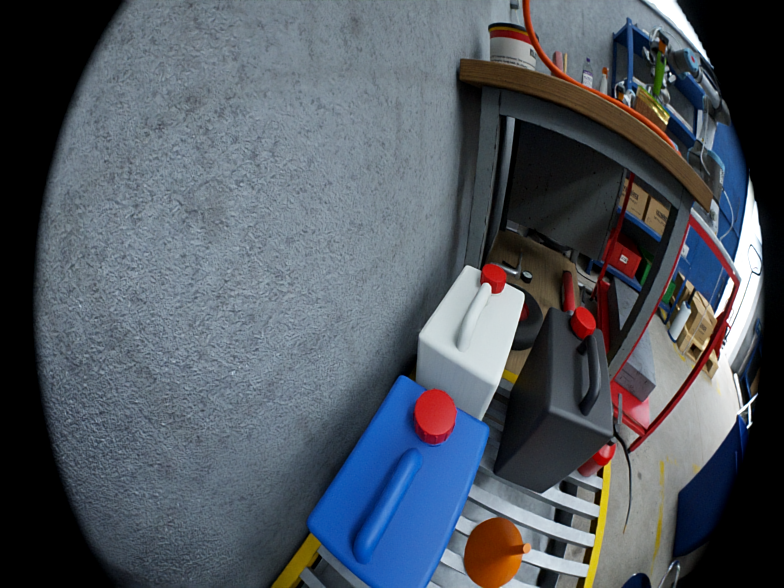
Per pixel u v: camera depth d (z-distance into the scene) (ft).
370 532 0.465
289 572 0.869
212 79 0.248
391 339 1.398
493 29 1.046
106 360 0.167
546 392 0.850
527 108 1.051
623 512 1.324
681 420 1.600
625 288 2.807
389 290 1.194
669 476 1.183
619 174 1.670
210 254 0.386
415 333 1.777
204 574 0.384
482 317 1.126
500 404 1.624
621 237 4.186
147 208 0.223
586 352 0.905
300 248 0.624
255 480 0.645
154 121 0.175
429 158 1.160
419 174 1.116
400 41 0.652
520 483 1.172
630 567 0.768
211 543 0.445
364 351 1.140
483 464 1.345
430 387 1.203
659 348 2.784
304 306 0.702
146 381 0.272
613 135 0.771
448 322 1.110
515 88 0.967
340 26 0.436
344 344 0.966
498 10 1.496
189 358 0.380
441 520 0.574
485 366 0.940
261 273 0.528
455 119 1.314
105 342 0.165
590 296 3.944
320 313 0.780
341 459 1.246
